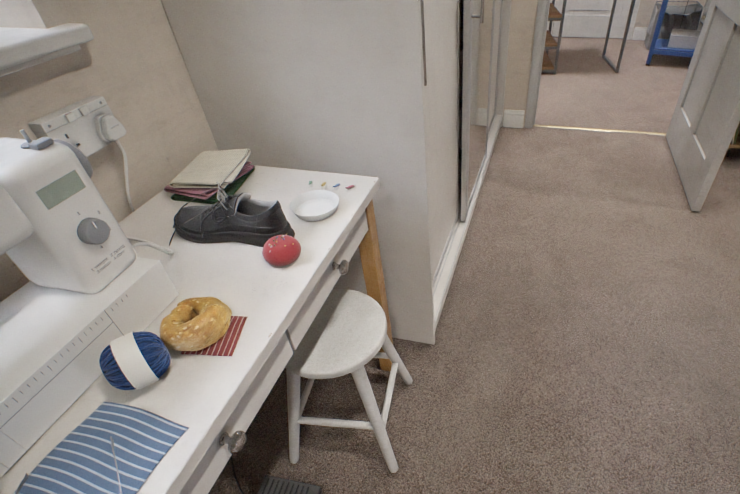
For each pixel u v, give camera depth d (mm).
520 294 1831
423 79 1023
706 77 2328
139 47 1006
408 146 1130
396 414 1431
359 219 1073
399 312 1572
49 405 596
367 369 1570
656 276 1885
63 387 612
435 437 1367
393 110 1076
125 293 687
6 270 809
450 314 1759
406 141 1122
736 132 2408
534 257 2010
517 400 1455
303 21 990
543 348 1614
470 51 1613
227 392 638
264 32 1029
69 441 586
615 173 2562
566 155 2752
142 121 1039
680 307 1744
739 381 1479
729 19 2124
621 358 1568
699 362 1543
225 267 854
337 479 1279
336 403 1470
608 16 4628
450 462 1305
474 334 1676
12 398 551
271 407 1467
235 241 910
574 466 1283
